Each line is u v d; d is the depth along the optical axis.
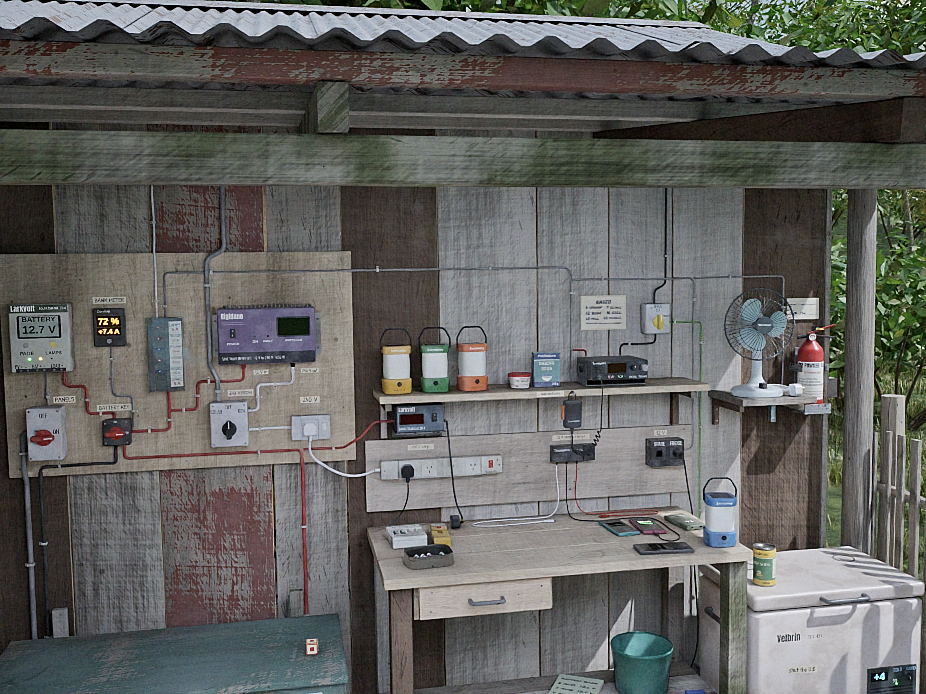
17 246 2.824
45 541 2.871
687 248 3.262
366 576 3.125
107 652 2.712
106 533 2.944
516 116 2.270
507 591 2.652
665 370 3.281
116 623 2.972
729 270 3.301
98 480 2.926
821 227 3.360
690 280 3.274
